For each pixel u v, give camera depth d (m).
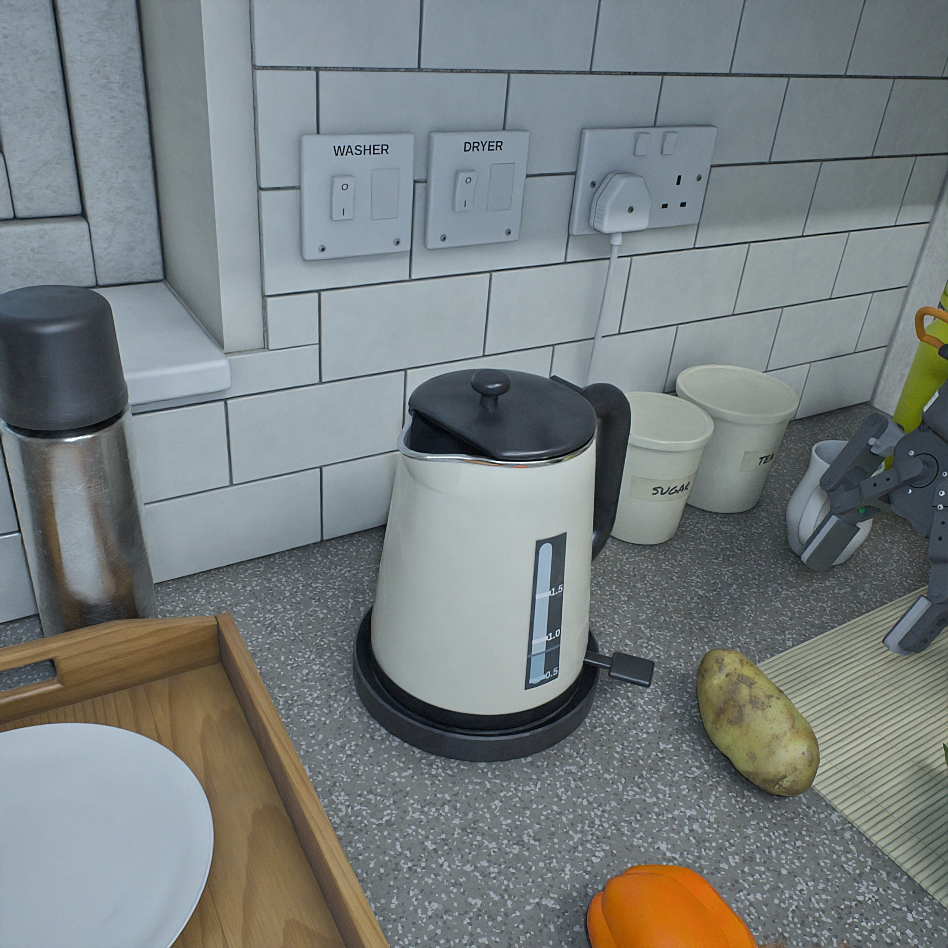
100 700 0.598
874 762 0.615
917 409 0.916
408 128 0.645
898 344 1.105
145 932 0.453
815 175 0.892
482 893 0.509
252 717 0.575
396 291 0.704
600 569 0.787
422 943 0.481
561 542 0.545
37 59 0.659
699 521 0.869
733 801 0.580
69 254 0.721
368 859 0.522
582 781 0.584
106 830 0.507
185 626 0.608
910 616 0.514
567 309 0.806
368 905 0.450
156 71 0.665
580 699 0.619
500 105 0.674
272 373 0.682
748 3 0.749
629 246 0.808
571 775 0.588
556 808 0.564
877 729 0.643
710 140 0.786
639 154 0.749
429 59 0.628
